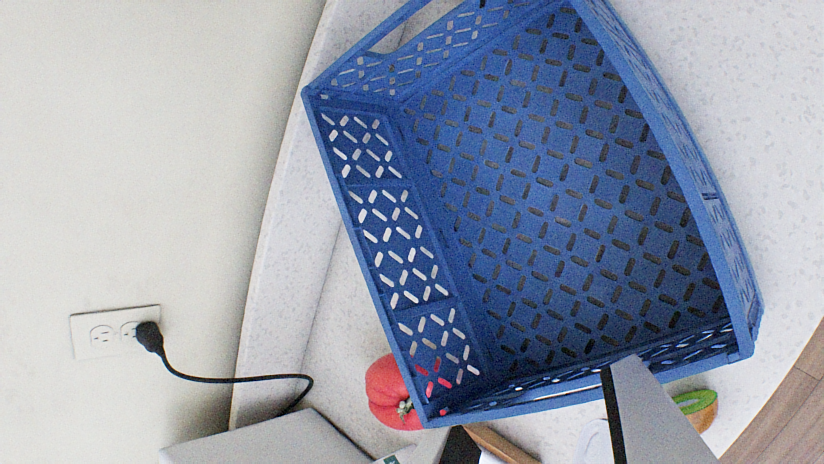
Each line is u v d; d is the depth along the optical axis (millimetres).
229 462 515
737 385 318
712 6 311
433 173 515
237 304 610
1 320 375
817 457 820
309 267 607
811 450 839
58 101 345
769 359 300
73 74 344
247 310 582
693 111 339
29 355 413
